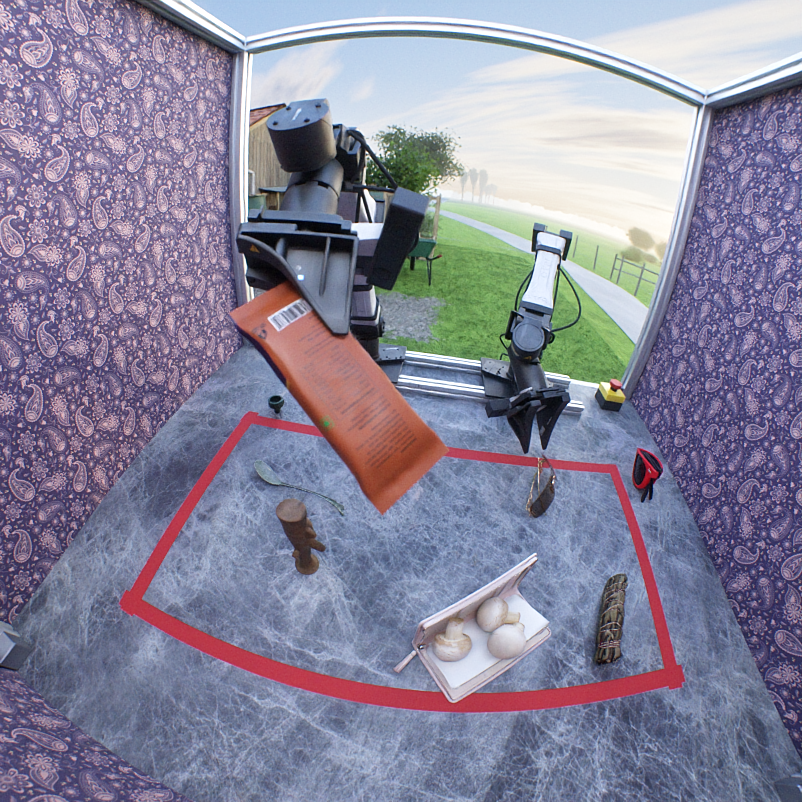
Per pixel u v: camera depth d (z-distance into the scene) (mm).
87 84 222
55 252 291
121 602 312
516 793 173
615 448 697
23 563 253
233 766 181
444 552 480
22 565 251
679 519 502
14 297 241
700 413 544
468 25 405
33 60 145
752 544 316
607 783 162
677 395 643
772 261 318
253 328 230
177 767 162
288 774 187
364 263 548
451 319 3470
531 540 497
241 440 650
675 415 643
